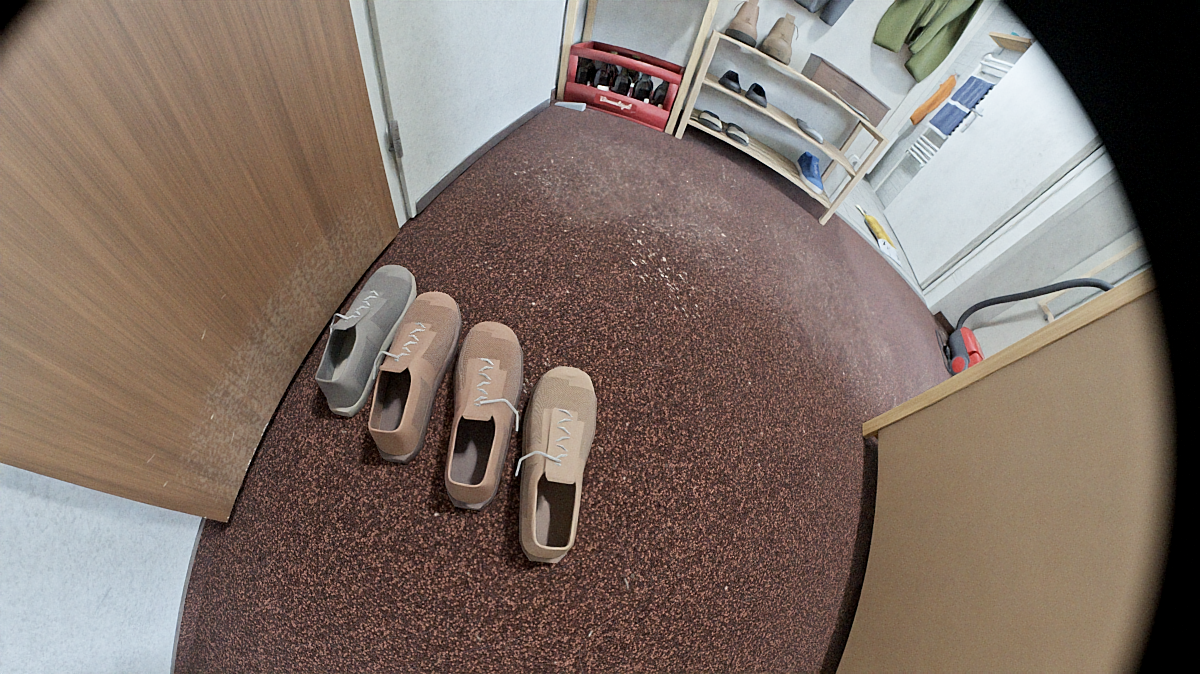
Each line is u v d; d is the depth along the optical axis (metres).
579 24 0.654
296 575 0.504
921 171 0.647
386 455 0.537
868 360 0.684
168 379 0.289
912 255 0.923
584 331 0.630
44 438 0.121
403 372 0.571
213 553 0.498
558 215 0.713
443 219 0.698
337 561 0.515
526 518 0.479
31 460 0.107
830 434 0.608
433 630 0.497
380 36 0.242
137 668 0.279
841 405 0.631
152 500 0.304
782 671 0.476
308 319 0.534
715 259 0.710
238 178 0.242
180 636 0.402
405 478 0.554
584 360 0.615
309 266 0.468
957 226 0.523
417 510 0.542
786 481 0.575
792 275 0.732
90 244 0.111
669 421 0.594
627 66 0.681
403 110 0.421
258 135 0.223
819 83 0.393
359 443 0.564
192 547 0.441
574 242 0.689
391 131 0.439
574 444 0.494
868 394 0.651
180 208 0.193
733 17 0.398
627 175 0.785
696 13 0.451
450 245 0.675
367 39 0.240
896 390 0.670
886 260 0.902
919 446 0.400
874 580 0.433
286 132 0.256
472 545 0.533
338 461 0.555
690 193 0.787
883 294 0.801
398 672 0.475
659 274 0.679
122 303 0.179
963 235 0.501
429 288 0.644
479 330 0.556
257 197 0.290
